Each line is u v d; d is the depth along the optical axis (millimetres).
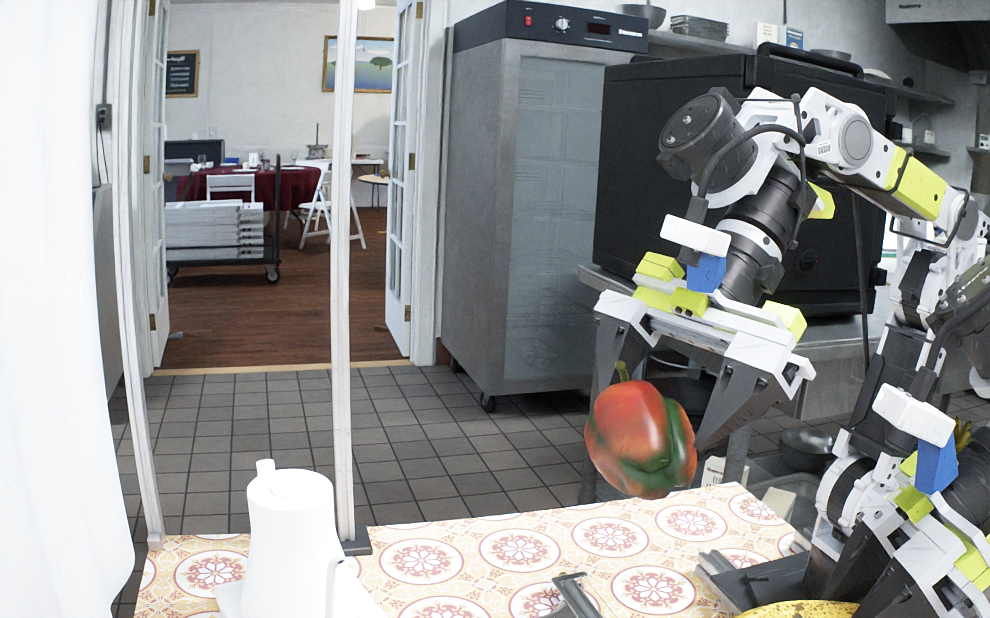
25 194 483
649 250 1590
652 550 911
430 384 3514
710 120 480
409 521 2262
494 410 3234
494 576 844
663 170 1515
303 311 4702
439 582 824
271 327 4299
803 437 2239
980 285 327
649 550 911
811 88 491
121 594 1691
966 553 290
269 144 10009
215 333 4106
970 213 576
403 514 2303
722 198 505
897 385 639
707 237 450
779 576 767
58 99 569
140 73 2963
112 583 707
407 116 3629
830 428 3133
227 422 2895
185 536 860
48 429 532
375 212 10049
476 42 3021
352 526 874
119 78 689
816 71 1249
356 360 3798
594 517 994
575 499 2464
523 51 2702
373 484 2489
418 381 3545
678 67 1427
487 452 2806
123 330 759
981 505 320
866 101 1297
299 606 645
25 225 487
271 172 6656
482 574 847
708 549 912
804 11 4008
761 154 497
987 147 3814
